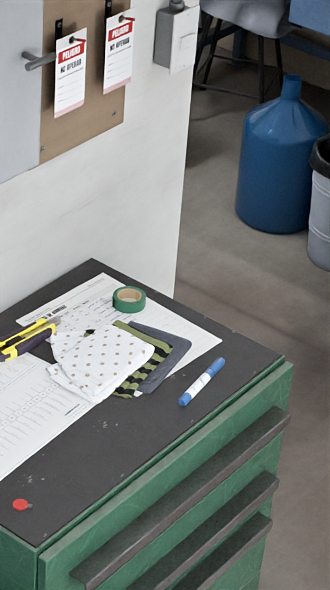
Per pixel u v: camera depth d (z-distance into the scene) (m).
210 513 2.274
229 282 4.041
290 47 5.172
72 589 1.986
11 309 2.354
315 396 3.628
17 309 2.355
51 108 2.203
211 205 4.394
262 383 2.249
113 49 2.221
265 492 2.338
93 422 2.124
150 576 2.156
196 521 2.241
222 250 4.180
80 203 2.413
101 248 2.528
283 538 3.183
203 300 3.956
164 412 2.156
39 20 1.935
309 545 3.170
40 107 2.022
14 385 2.185
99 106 2.307
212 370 2.230
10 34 1.898
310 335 3.851
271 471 2.413
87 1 2.161
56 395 2.172
